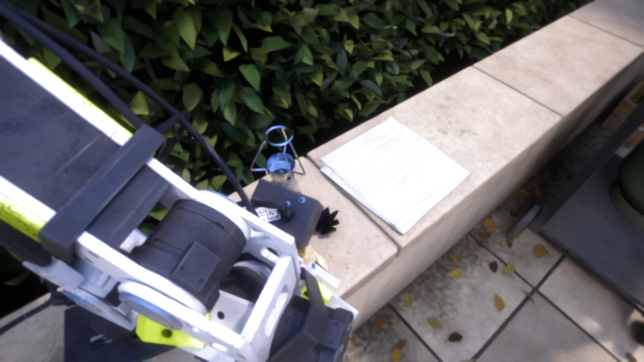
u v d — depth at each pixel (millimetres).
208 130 783
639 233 1082
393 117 747
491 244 1179
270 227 232
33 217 166
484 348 964
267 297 225
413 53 1077
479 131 727
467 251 1160
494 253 1160
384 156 662
